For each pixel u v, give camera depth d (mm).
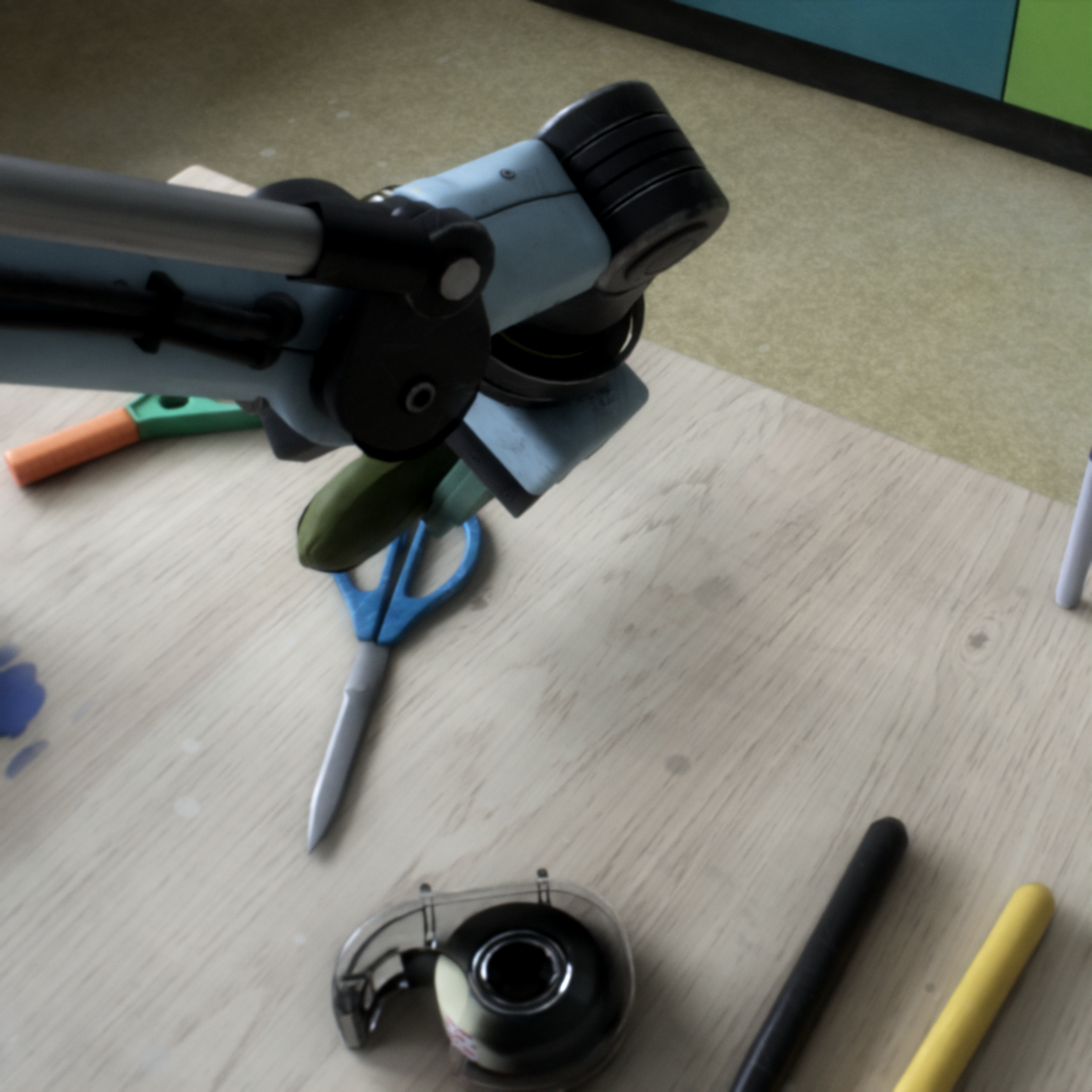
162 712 611
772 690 642
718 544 703
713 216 468
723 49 2288
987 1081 514
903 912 564
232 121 2098
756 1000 534
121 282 344
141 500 700
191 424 731
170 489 707
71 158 2010
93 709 609
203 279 363
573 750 612
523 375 508
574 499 720
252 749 601
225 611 654
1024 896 555
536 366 516
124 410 726
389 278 351
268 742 604
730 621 669
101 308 335
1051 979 545
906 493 736
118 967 524
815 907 564
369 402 388
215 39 2274
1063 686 651
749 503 724
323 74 2207
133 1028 507
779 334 1807
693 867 574
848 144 2135
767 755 616
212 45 2259
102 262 342
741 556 699
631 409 557
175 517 694
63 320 331
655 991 534
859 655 659
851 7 2076
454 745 610
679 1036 521
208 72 2198
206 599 658
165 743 599
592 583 681
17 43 2244
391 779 595
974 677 653
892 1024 529
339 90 2174
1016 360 1797
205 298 363
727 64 2287
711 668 649
